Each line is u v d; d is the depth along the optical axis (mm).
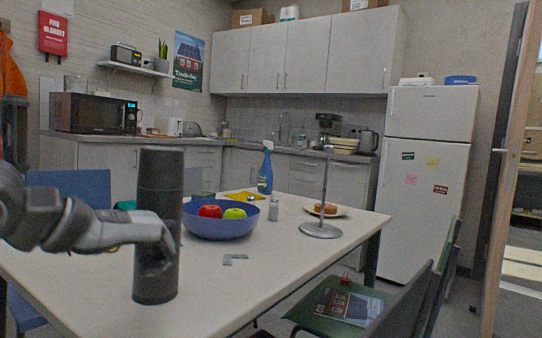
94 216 379
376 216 1324
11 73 2181
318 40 2921
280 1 3537
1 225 302
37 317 929
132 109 2535
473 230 2542
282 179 2880
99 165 2243
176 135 2946
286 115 3527
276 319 1771
